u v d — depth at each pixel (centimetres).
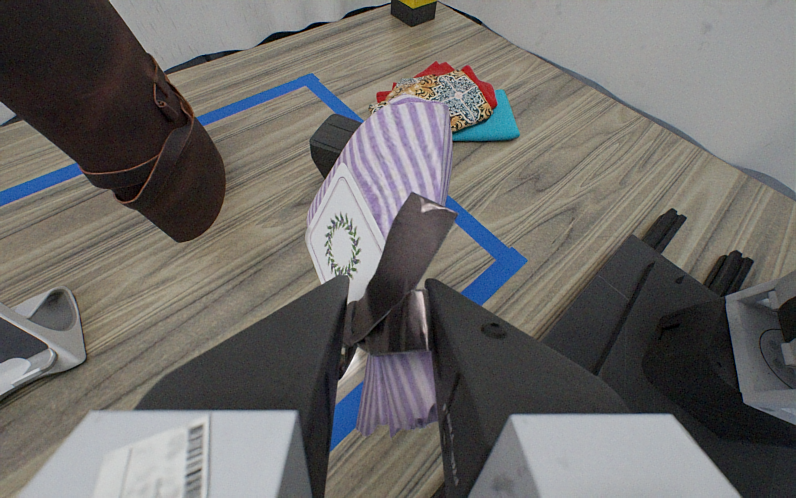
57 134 18.9
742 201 39.8
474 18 74.6
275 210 34.2
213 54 63.4
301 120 42.3
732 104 40.9
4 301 27.1
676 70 43.2
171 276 29.4
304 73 48.2
